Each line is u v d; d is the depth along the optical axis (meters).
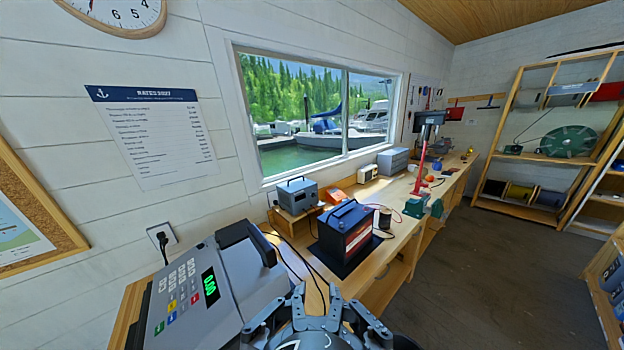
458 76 2.582
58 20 0.465
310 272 0.697
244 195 0.951
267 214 1.087
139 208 0.676
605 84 1.629
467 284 1.500
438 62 2.257
